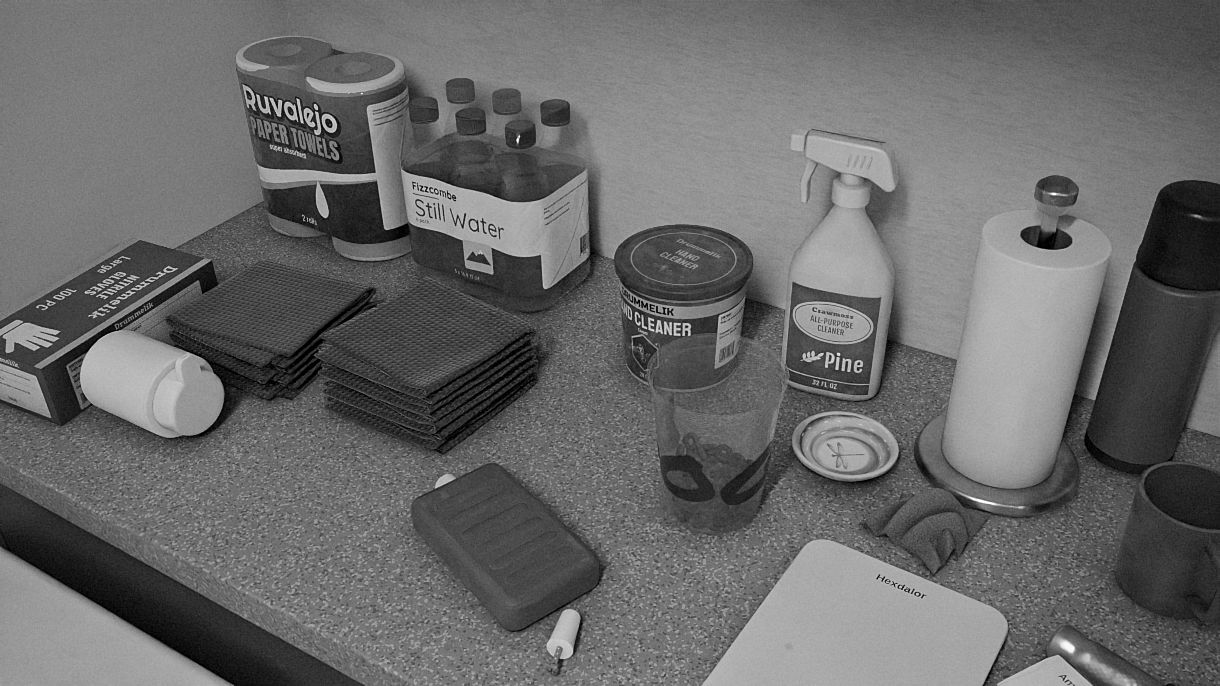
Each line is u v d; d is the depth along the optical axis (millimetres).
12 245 1229
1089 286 883
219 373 1167
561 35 1252
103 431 1105
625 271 1097
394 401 1054
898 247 1157
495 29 1297
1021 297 891
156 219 1383
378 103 1265
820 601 881
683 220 1287
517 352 1112
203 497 1022
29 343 1110
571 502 1008
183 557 960
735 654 840
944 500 941
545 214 1204
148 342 1088
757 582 924
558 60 1271
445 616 899
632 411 1116
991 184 1070
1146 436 996
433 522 941
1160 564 862
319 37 1457
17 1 1157
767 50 1127
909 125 1085
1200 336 937
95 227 1312
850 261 1042
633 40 1205
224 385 1165
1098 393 1027
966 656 834
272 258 1384
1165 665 847
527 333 1117
